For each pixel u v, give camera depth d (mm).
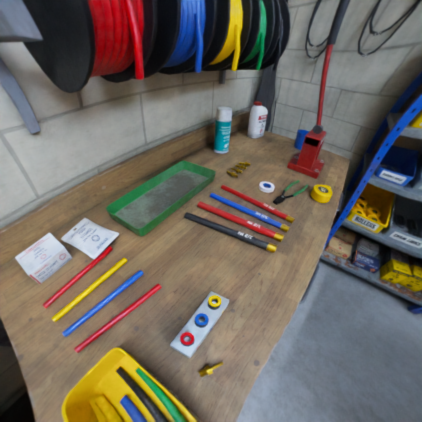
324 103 1188
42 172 476
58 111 434
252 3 405
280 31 554
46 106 406
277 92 1336
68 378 292
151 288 442
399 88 930
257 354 333
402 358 983
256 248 531
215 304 366
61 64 267
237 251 524
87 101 480
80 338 342
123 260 482
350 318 1143
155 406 262
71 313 380
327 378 909
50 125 435
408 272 1096
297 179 785
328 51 550
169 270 479
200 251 523
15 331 342
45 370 300
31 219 475
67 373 297
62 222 564
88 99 479
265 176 792
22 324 352
